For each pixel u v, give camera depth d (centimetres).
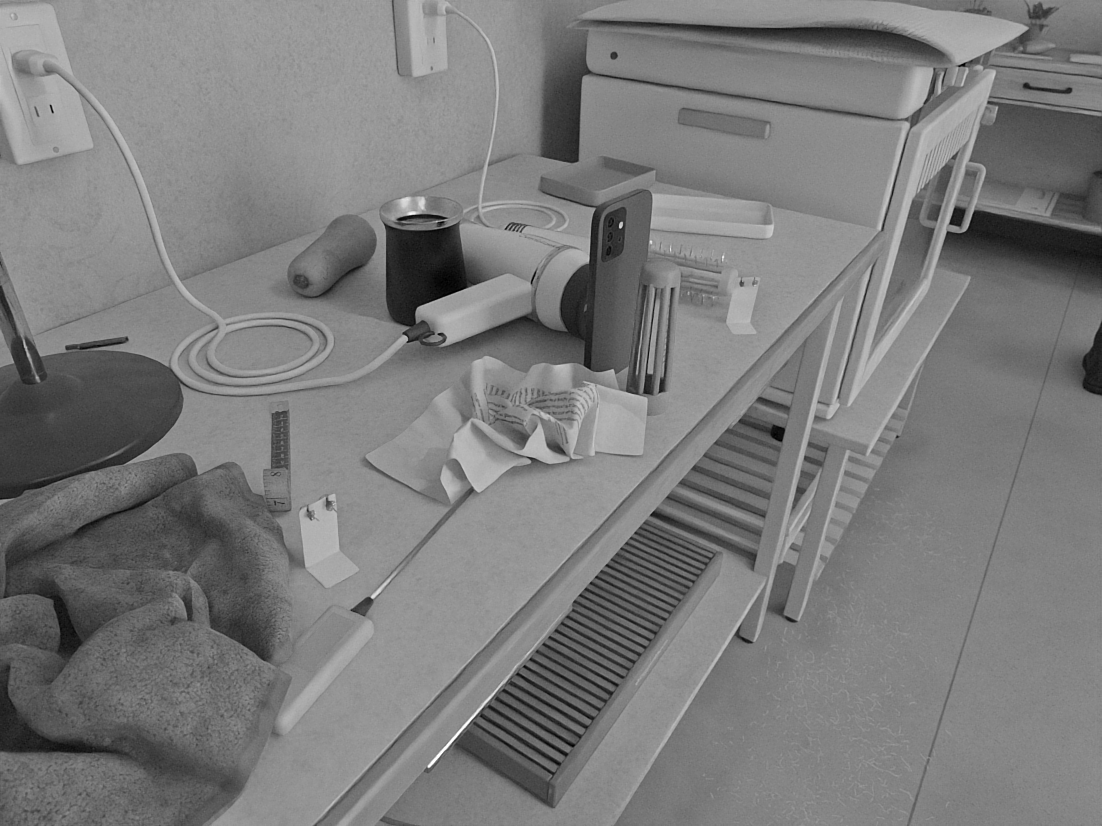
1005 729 134.8
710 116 115.4
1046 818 121.9
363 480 59.1
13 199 71.4
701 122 116.5
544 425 59.7
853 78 103.6
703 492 186.1
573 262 74.7
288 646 43.5
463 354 75.3
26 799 34.9
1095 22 284.0
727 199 108.8
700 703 137.8
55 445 58.9
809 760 129.2
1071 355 246.4
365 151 104.1
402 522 55.4
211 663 39.7
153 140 80.3
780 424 132.9
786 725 134.5
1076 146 303.4
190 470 56.4
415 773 41.9
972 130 142.0
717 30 107.0
